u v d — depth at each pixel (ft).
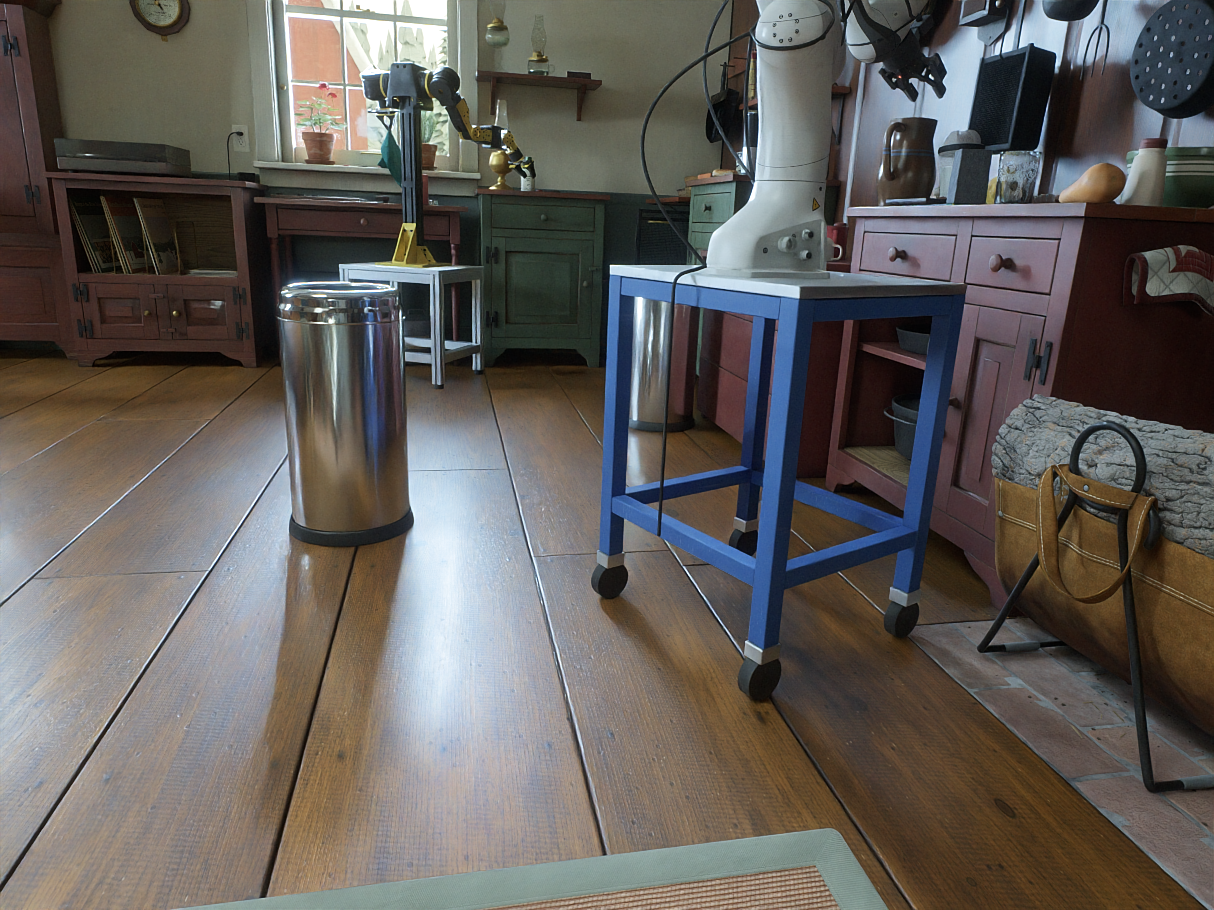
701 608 4.806
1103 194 4.293
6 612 4.415
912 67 5.370
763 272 3.805
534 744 3.492
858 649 4.405
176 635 4.250
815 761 3.464
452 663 4.097
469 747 3.453
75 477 6.610
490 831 2.985
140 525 5.680
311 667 4.010
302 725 3.557
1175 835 3.117
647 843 2.961
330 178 12.284
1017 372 4.740
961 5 7.159
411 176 10.522
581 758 3.448
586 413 9.574
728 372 8.485
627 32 12.631
